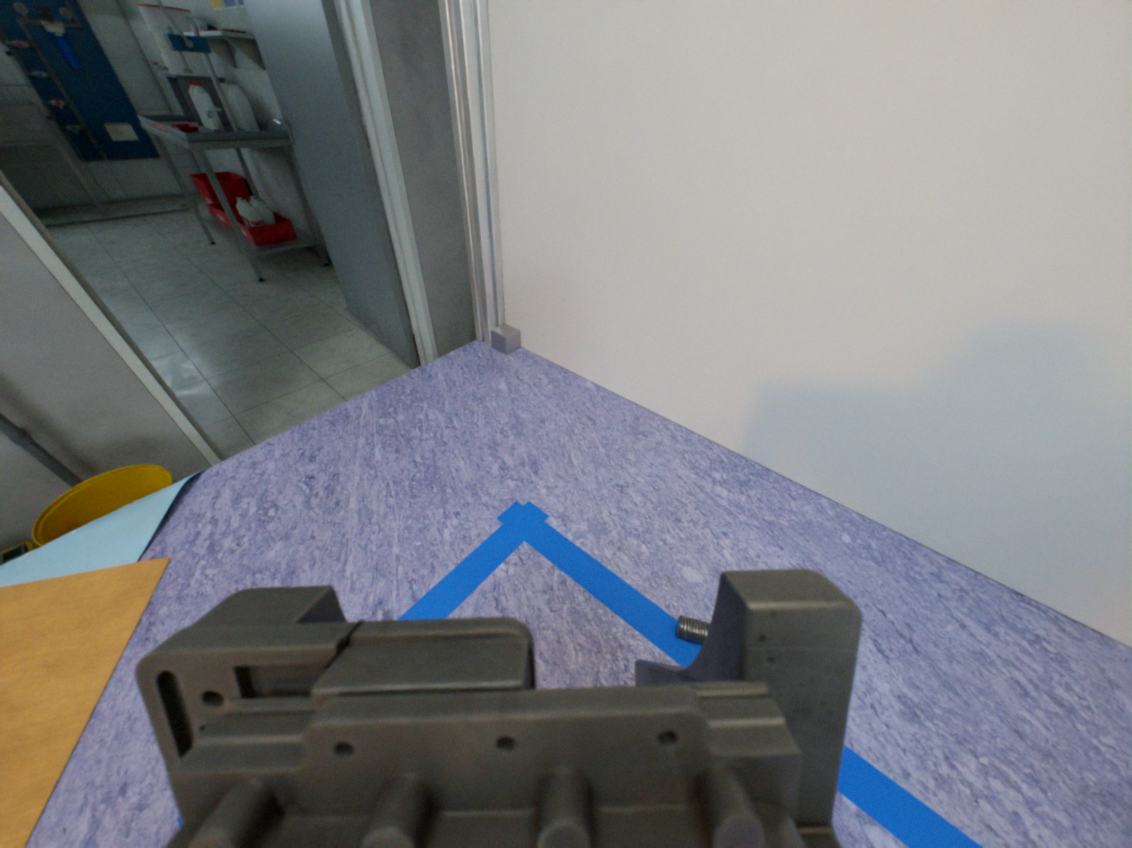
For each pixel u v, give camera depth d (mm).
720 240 406
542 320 636
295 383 1941
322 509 422
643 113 393
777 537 428
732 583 69
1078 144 246
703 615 359
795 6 292
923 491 403
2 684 288
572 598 364
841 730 69
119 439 1175
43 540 937
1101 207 252
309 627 61
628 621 351
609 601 364
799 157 334
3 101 3196
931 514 409
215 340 2197
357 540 397
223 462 464
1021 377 315
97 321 1030
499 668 54
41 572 349
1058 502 339
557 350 649
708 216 402
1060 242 269
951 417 357
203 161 2331
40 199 3760
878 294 346
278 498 430
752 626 64
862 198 322
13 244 877
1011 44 243
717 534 427
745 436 505
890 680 327
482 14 436
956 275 309
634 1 352
